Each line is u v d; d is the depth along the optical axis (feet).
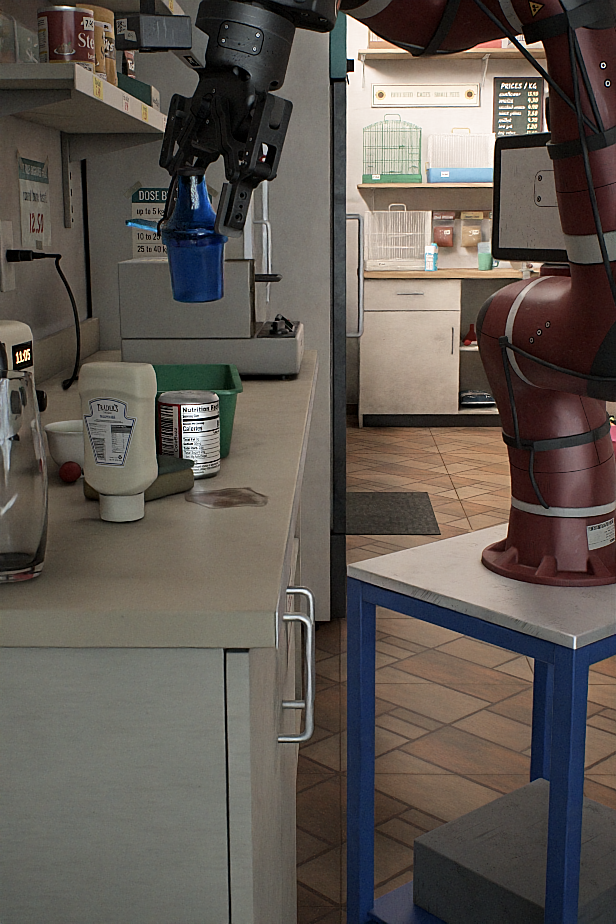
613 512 5.073
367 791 5.398
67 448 4.222
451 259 23.139
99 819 2.989
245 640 2.858
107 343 8.477
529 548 5.051
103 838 2.999
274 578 3.093
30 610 2.857
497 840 5.495
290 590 4.475
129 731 2.939
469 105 22.510
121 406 3.565
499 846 5.443
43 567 3.198
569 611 4.595
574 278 4.242
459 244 23.078
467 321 23.309
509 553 5.114
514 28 3.986
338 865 7.259
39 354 6.726
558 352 4.409
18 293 6.651
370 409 22.105
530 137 4.972
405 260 22.787
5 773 2.968
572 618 4.515
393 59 22.377
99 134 7.672
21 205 6.689
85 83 4.817
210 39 2.881
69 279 7.908
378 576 5.077
